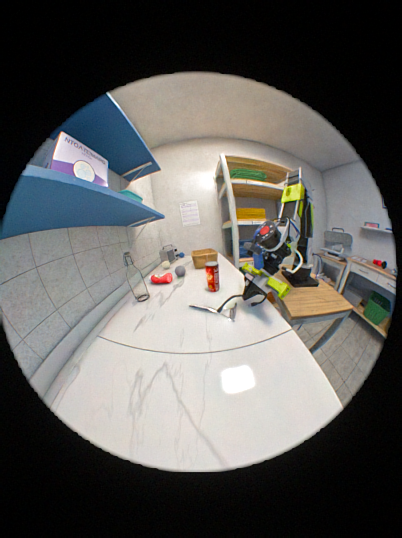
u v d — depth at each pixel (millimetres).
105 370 105
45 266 85
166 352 179
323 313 127
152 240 919
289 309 197
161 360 157
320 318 136
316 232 942
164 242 1145
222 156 447
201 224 1061
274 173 555
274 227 162
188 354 171
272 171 529
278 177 599
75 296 190
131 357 155
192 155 698
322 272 1140
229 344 179
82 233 225
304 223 204
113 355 149
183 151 668
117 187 376
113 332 223
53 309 96
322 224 854
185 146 631
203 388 100
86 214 167
